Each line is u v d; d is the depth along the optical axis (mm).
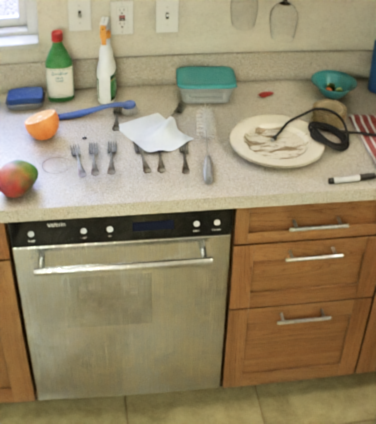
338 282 2331
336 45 2520
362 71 2569
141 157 2169
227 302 2335
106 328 2301
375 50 2423
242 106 2406
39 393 2446
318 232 2188
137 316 2286
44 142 2222
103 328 2299
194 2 2368
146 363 2417
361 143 2256
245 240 2170
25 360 2352
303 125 2277
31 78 2429
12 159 2150
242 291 2288
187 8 2377
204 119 2234
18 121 2313
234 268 2228
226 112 2375
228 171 2124
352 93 2498
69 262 2128
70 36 2382
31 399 2469
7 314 2226
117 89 2477
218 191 2050
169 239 2126
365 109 2418
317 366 2550
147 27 2399
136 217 2060
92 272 2082
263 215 2135
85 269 2073
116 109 2372
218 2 2377
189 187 2061
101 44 2319
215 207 2048
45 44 2386
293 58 2509
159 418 2572
